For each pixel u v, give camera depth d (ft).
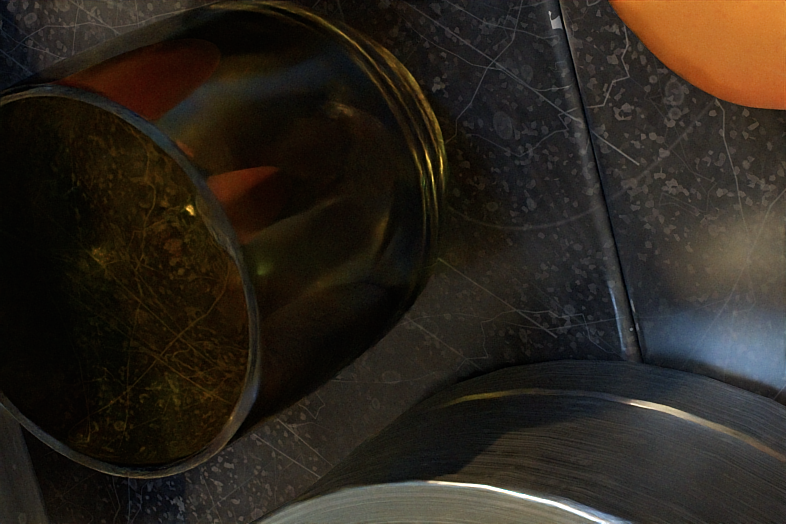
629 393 1.230
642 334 1.274
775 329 1.220
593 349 1.298
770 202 1.191
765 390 1.240
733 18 0.991
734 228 1.210
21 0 1.460
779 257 1.201
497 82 1.264
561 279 1.292
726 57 1.008
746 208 1.201
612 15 1.203
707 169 1.206
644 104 1.213
